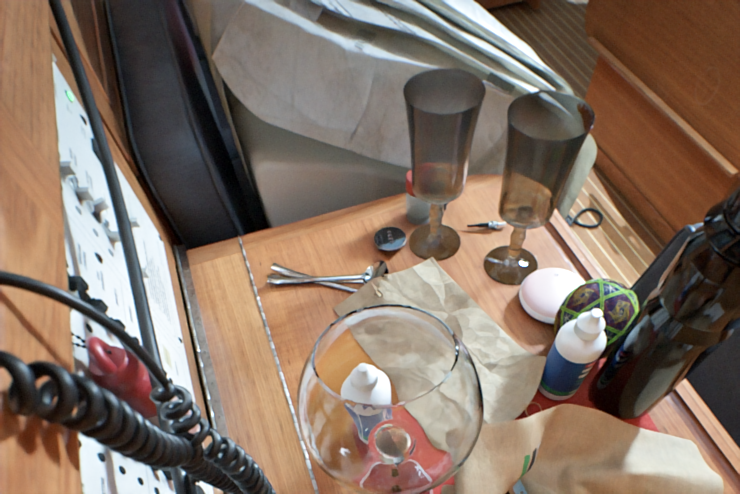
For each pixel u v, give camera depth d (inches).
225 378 19.46
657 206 64.04
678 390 18.61
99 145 11.13
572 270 21.54
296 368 19.58
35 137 6.46
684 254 11.80
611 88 64.88
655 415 18.15
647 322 13.68
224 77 19.20
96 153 15.22
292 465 17.65
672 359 13.80
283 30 18.60
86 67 17.95
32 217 5.60
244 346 20.16
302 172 23.10
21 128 6.13
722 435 17.70
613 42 58.89
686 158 57.49
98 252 12.61
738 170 49.26
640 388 15.47
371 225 23.20
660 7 51.51
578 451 16.87
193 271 22.17
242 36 18.43
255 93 19.66
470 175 25.82
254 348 20.10
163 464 6.47
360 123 21.49
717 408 21.52
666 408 18.27
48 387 4.29
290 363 19.70
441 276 21.49
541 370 17.30
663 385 15.04
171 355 16.03
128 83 22.26
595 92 67.87
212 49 19.90
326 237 22.92
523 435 14.26
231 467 7.87
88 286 10.21
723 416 21.20
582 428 16.45
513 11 93.42
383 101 21.18
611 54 59.57
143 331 9.69
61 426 4.70
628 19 55.79
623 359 15.27
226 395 19.10
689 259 11.58
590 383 18.70
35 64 7.41
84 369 9.61
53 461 4.38
